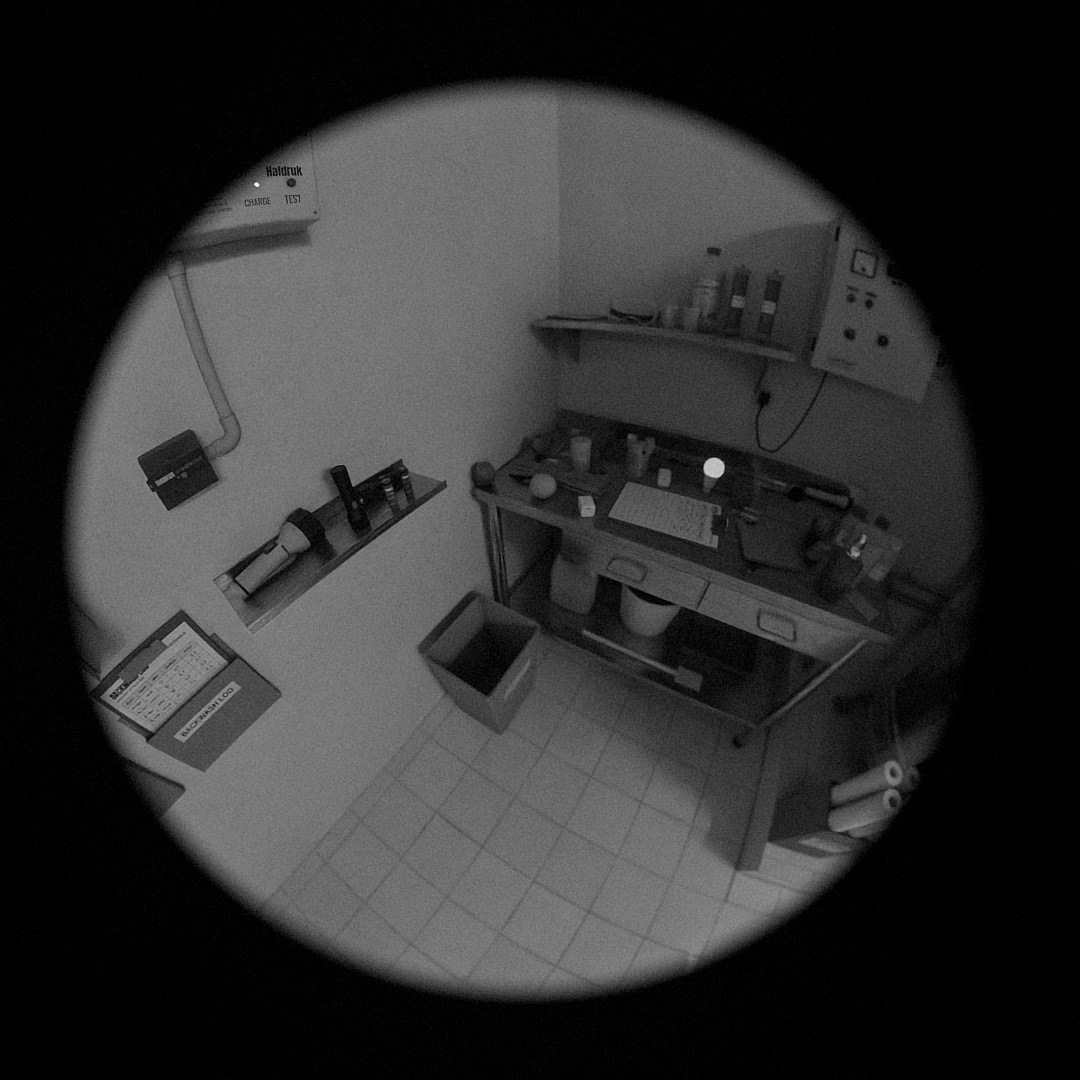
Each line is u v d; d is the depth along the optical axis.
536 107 0.597
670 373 1.064
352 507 0.579
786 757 0.928
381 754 1.081
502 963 0.624
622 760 1.129
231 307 0.359
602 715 1.273
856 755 0.864
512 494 0.996
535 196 0.783
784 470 0.990
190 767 0.466
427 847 0.910
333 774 0.879
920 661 0.642
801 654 1.235
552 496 0.980
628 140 0.649
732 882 0.745
